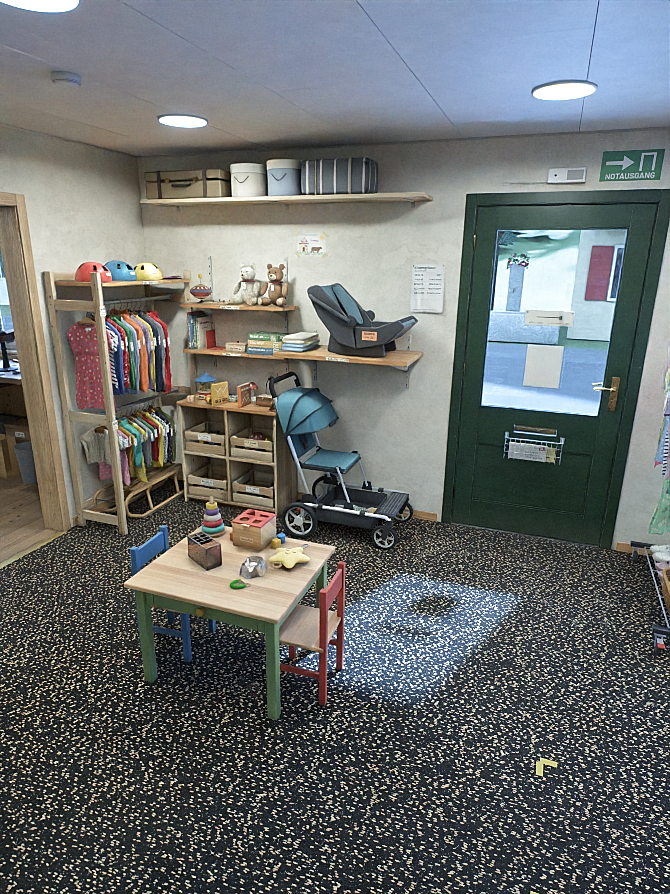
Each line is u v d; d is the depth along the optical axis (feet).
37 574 11.078
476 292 11.798
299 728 7.525
